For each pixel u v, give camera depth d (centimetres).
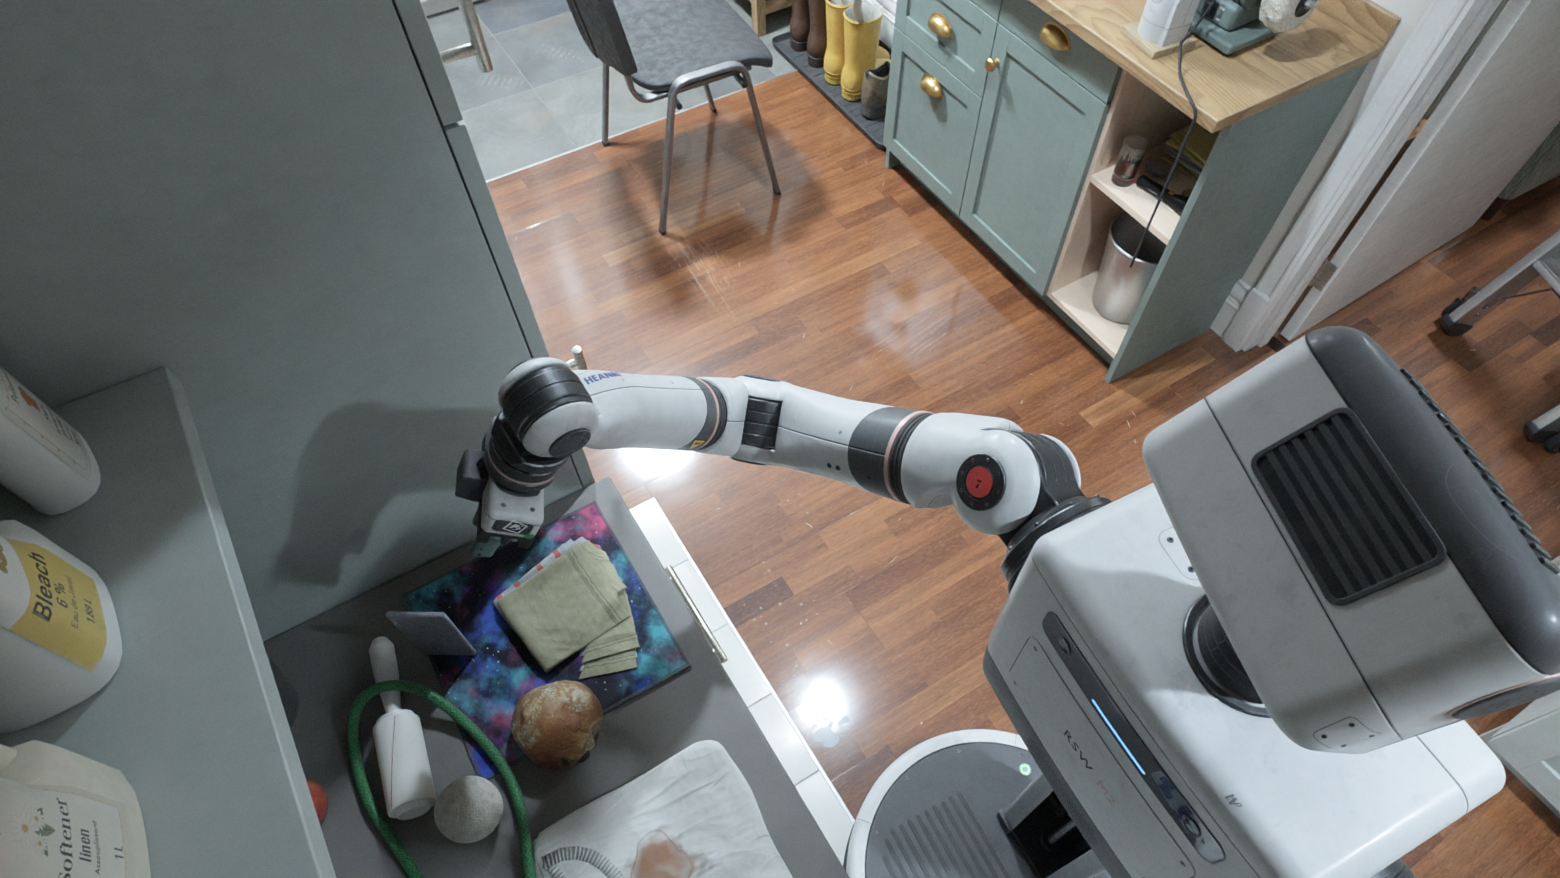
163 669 60.6
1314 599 40.9
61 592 56.8
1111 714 62.2
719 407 88.7
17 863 43.6
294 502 94.8
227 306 74.5
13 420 60.7
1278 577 42.3
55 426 65.5
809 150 303.4
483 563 114.0
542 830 96.8
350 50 65.0
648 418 78.8
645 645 108.1
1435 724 41.3
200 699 59.5
